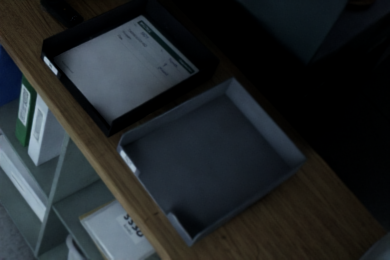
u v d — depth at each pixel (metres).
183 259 1.020
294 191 1.128
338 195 1.125
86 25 1.321
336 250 1.041
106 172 1.132
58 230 1.745
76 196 1.553
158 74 1.299
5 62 1.573
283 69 1.531
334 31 1.560
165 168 1.142
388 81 2.605
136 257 1.431
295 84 1.522
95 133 1.190
